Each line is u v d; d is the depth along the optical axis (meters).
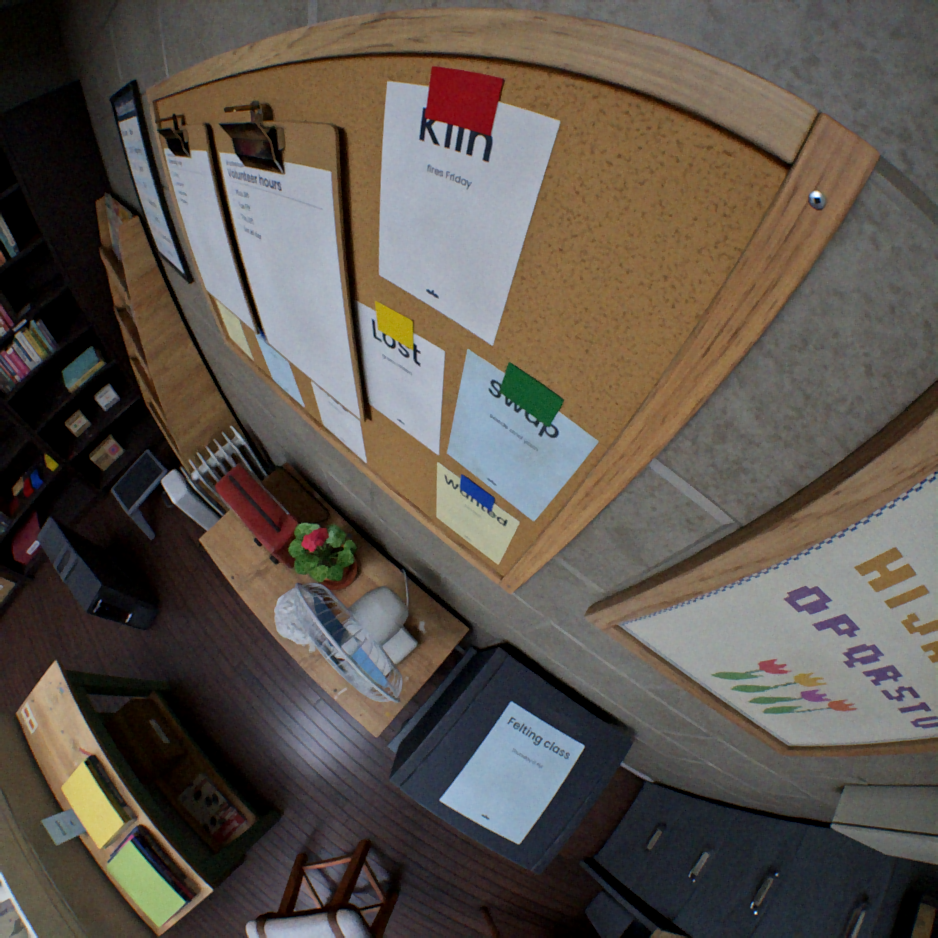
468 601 0.803
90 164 0.648
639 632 0.364
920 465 0.086
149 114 0.297
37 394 1.108
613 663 0.508
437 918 0.873
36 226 0.685
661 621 0.321
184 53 0.173
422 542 0.709
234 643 1.428
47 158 0.472
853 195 0.058
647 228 0.126
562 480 0.279
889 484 0.103
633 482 0.249
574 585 0.414
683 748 0.616
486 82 0.112
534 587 0.497
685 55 0.062
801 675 0.222
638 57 0.071
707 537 0.235
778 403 0.144
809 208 0.073
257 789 1.096
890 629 0.135
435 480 0.435
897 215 0.057
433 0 0.092
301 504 1.047
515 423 0.271
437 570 0.787
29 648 1.023
